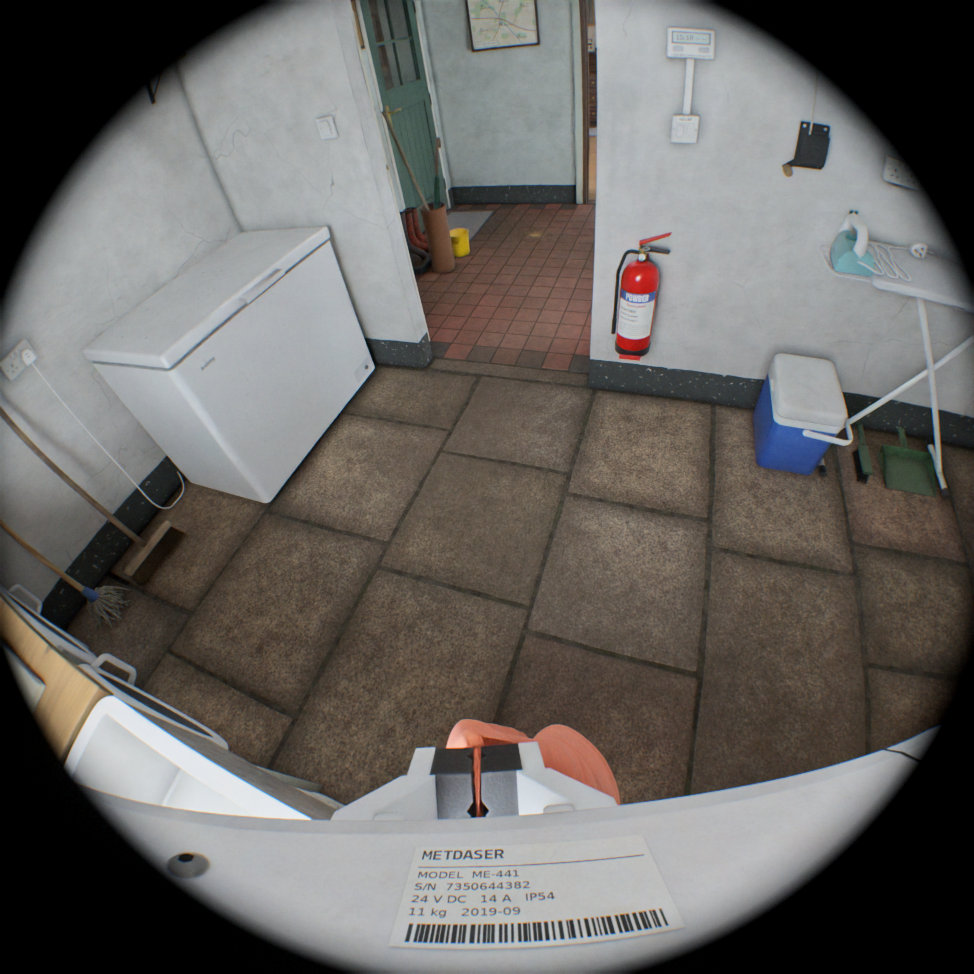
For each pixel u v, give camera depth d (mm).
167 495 2155
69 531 1705
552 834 58
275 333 1850
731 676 1333
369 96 1687
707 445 1964
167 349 1413
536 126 3712
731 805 60
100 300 1670
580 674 1404
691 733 1248
